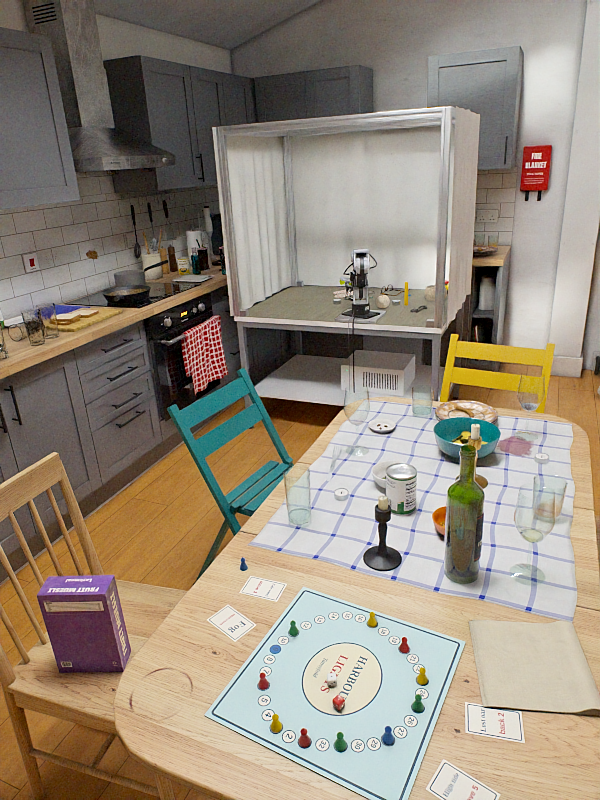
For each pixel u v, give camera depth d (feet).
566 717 2.938
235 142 10.542
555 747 2.793
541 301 13.924
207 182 12.434
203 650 3.486
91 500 9.288
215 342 11.143
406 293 11.039
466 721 2.950
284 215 12.749
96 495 9.385
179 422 6.448
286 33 13.941
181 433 6.463
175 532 8.740
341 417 6.505
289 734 2.934
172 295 10.438
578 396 12.605
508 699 3.038
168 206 12.965
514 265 13.863
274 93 13.558
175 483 10.094
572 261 12.800
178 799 5.025
